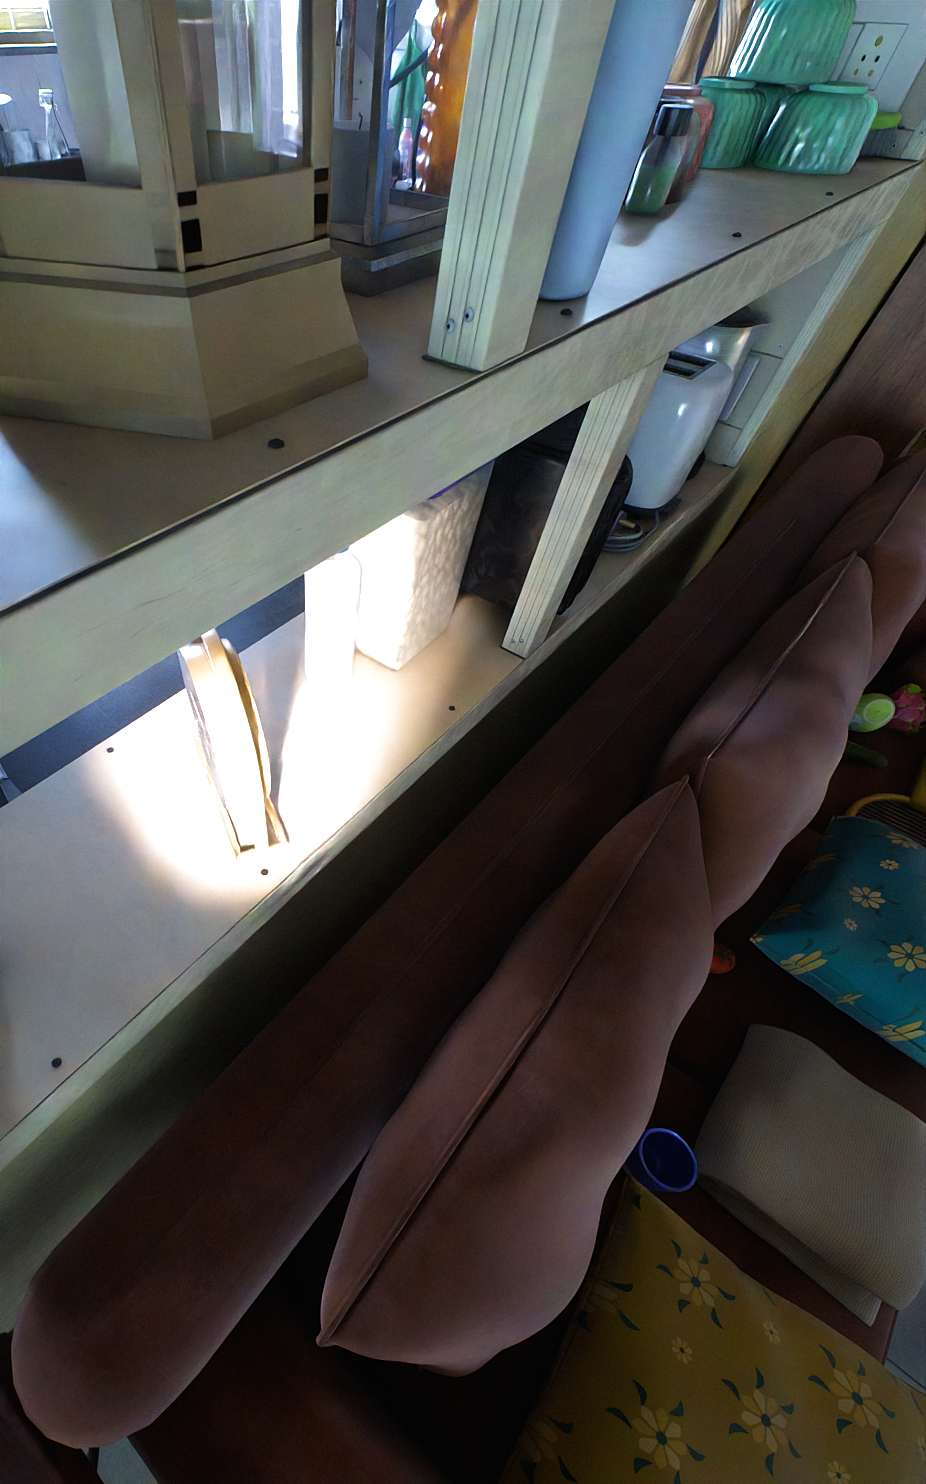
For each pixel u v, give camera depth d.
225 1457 0.518
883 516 0.920
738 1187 0.751
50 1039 0.459
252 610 0.856
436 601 0.676
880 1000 0.836
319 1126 0.496
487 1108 0.443
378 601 0.646
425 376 0.302
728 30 1.827
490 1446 0.654
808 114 0.633
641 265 0.430
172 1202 0.461
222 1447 0.522
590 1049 0.467
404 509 0.326
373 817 0.640
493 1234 0.409
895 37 0.669
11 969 0.490
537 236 0.274
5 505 0.223
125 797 0.595
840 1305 0.728
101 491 0.230
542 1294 0.445
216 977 0.676
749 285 0.529
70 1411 0.401
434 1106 0.460
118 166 0.235
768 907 1.036
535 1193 0.421
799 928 0.881
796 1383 0.569
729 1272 0.636
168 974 0.490
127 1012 0.472
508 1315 0.418
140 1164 0.507
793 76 0.626
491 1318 0.404
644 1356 0.582
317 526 0.279
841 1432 0.548
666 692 0.806
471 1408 0.670
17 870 0.545
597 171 0.325
